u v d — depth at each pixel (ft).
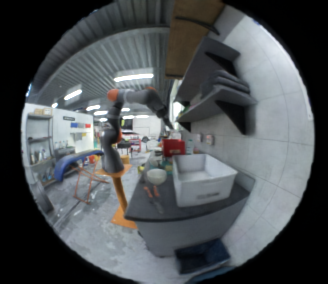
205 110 1.927
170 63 3.452
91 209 2.424
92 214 2.139
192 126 4.313
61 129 4.506
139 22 2.093
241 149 1.374
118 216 2.655
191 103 4.254
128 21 1.702
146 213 0.867
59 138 4.243
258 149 0.950
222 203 0.916
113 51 4.502
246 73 0.908
